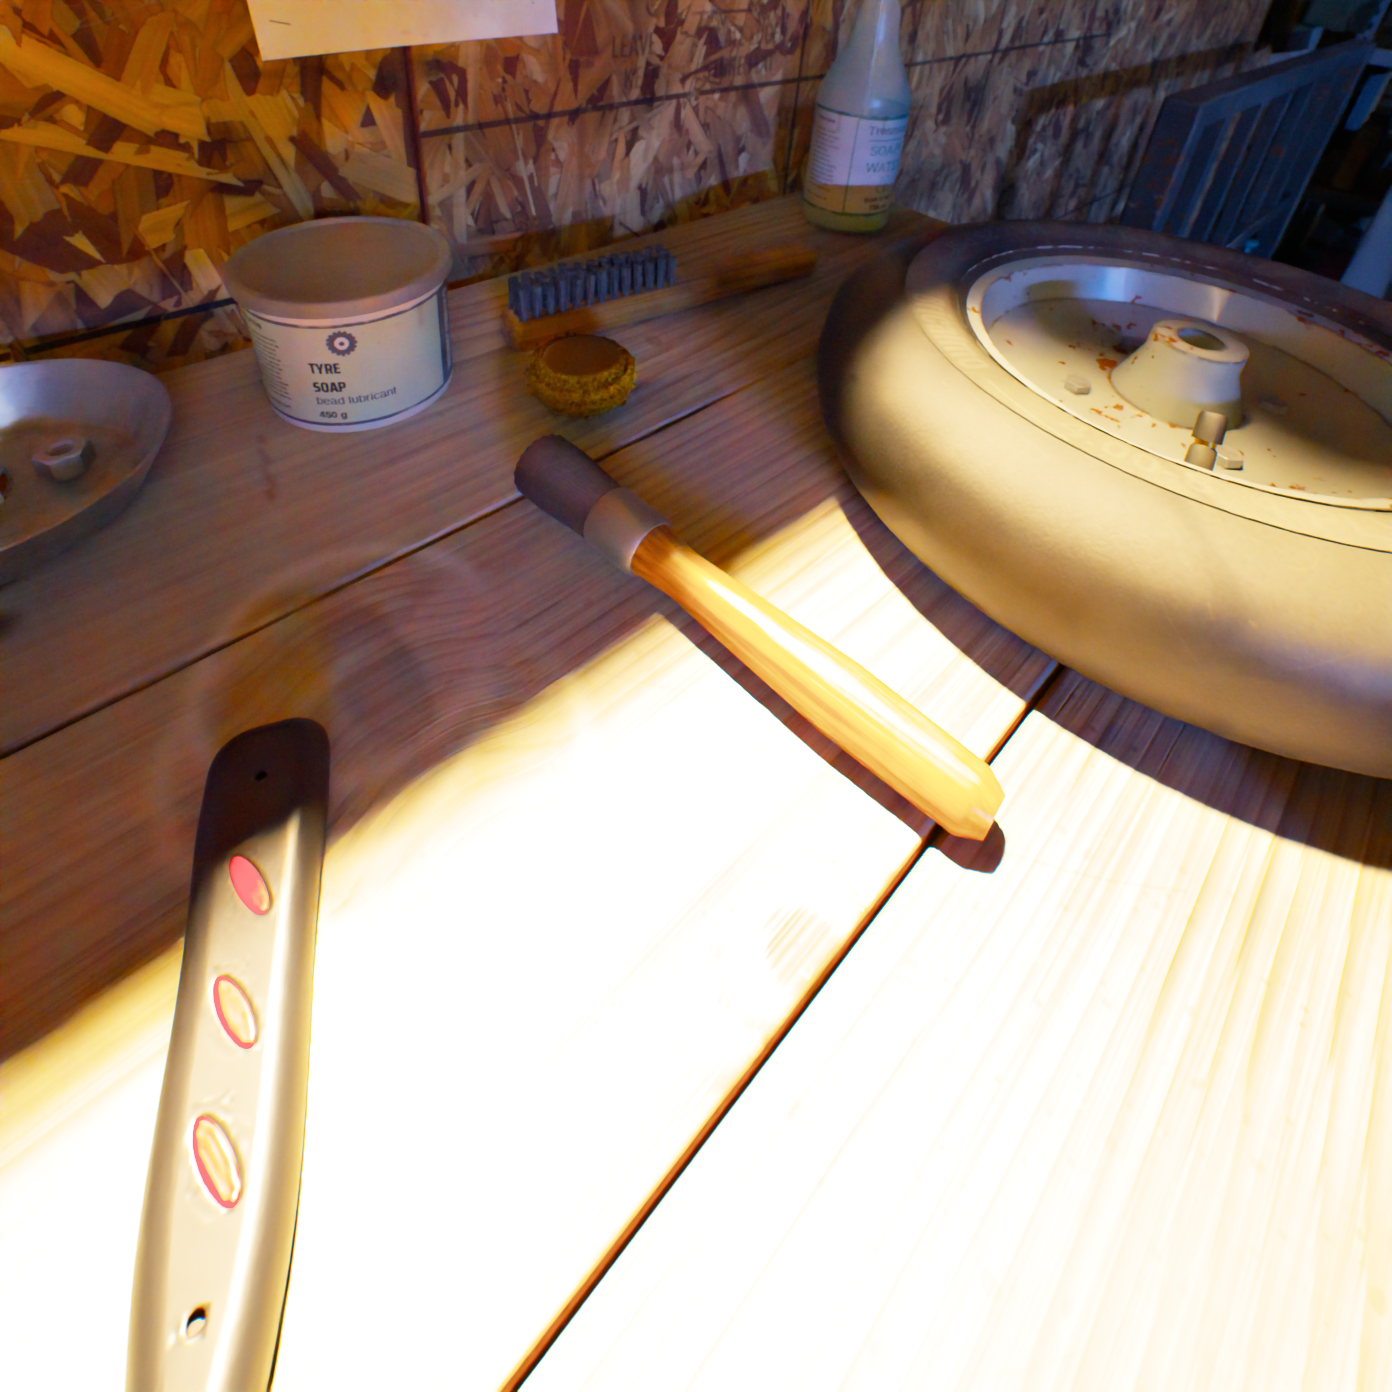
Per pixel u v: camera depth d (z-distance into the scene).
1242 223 1.510
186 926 0.207
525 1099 0.191
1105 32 1.247
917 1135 0.190
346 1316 0.160
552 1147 0.184
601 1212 0.175
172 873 0.228
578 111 0.602
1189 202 1.094
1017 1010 0.213
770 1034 0.206
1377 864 0.254
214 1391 0.141
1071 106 1.274
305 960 0.202
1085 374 0.422
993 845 0.251
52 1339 0.156
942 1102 0.196
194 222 0.449
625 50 0.609
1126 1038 0.209
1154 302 0.487
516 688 0.288
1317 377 0.426
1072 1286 0.171
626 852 0.241
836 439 0.380
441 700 0.282
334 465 0.389
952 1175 0.184
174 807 0.244
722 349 0.515
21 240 0.397
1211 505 0.273
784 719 0.284
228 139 0.443
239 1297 0.151
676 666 0.301
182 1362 0.143
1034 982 0.219
